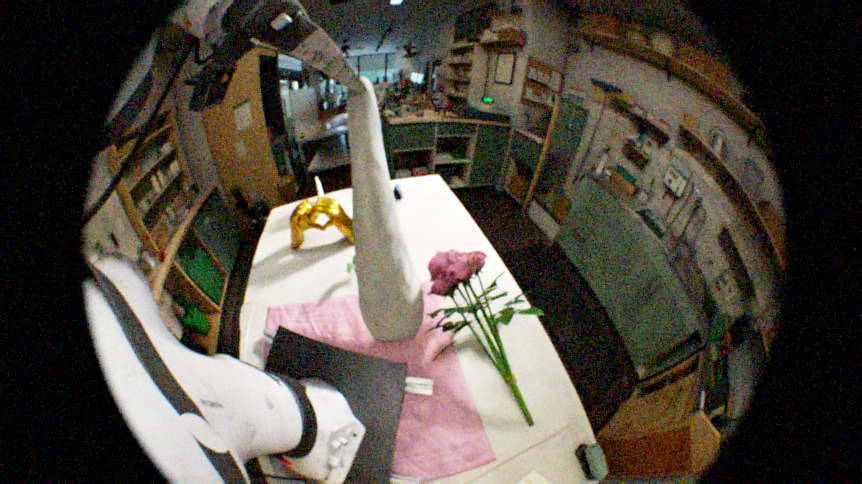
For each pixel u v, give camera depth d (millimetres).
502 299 445
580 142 1603
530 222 2094
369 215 186
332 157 2560
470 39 1479
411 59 3980
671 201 730
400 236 232
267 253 483
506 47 1287
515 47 1187
